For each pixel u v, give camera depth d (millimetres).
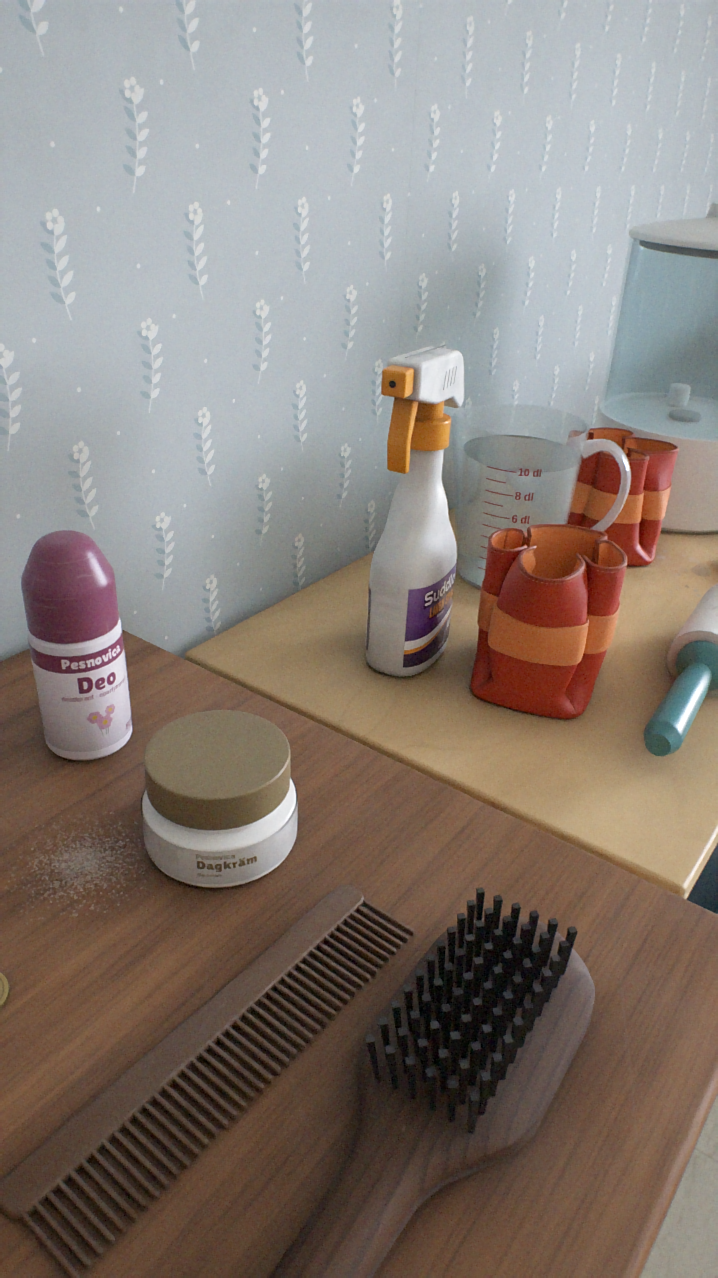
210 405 619
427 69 688
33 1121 286
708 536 895
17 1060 304
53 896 369
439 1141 268
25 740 460
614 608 587
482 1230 263
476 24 719
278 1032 319
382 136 671
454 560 635
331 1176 275
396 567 597
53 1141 276
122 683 442
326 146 626
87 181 485
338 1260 238
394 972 344
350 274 695
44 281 484
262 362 648
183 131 525
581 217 989
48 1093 294
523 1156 283
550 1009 311
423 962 335
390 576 600
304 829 412
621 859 489
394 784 442
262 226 602
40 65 442
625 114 994
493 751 568
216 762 373
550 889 385
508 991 292
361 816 421
